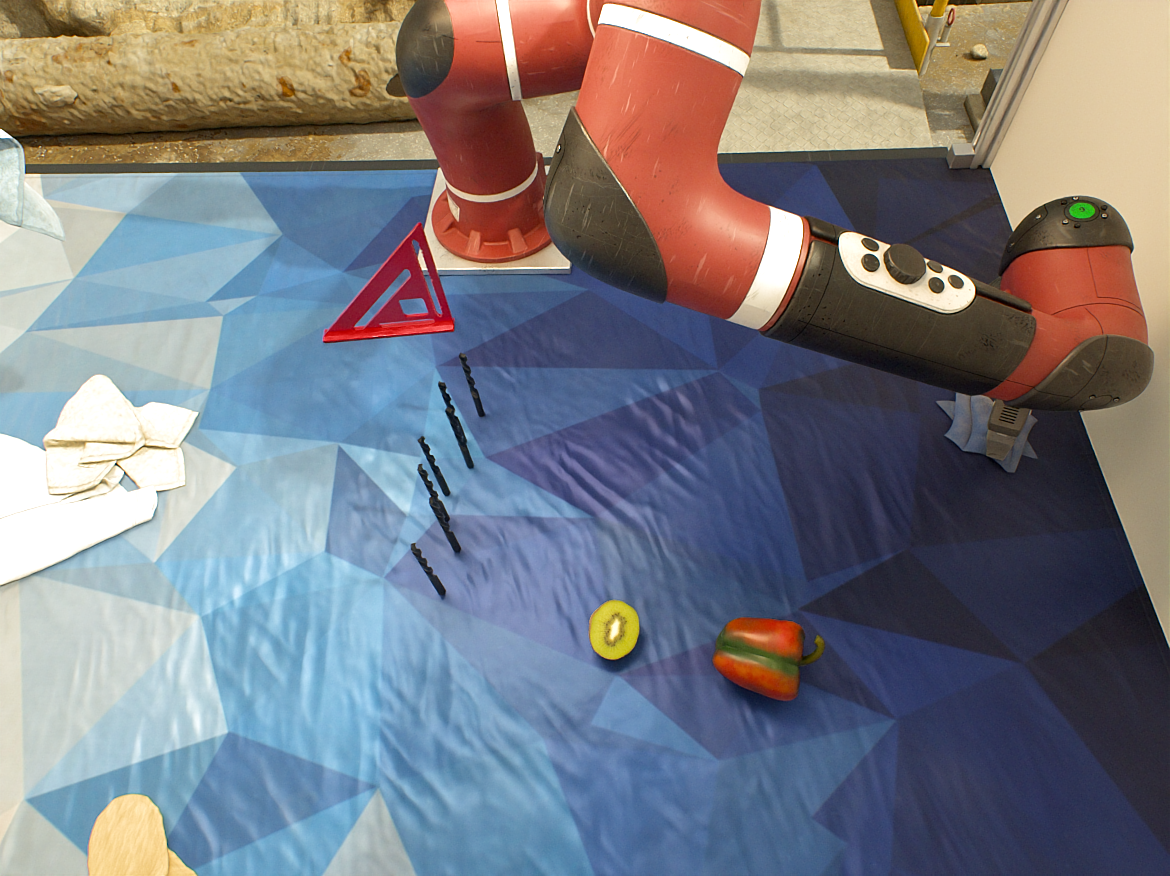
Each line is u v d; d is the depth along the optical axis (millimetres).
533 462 928
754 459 913
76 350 1070
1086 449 895
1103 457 876
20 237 1206
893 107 2538
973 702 749
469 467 925
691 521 873
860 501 875
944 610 800
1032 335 550
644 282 533
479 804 724
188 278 1137
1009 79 1049
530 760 742
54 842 729
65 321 1102
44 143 2749
